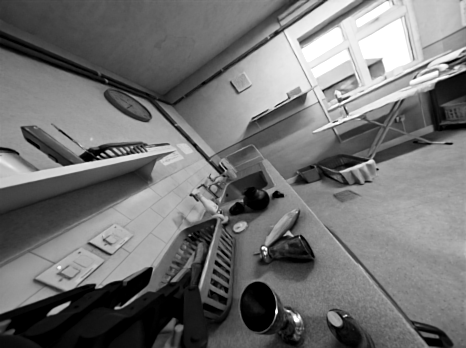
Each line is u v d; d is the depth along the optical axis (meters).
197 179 1.115
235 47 1.510
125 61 1.084
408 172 1.337
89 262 0.356
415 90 1.201
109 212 0.471
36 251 0.309
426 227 0.874
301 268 0.314
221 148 2.073
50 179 0.256
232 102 1.768
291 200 0.572
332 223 1.219
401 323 0.189
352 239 1.018
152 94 1.521
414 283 0.689
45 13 0.654
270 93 1.690
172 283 0.112
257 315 0.223
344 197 1.428
